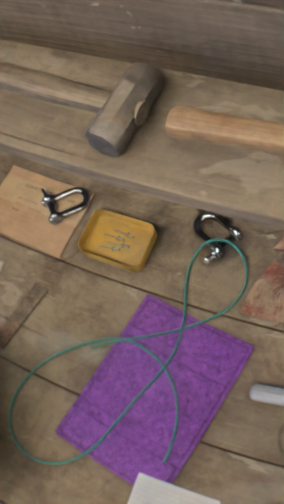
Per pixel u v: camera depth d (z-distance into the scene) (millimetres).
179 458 598
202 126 545
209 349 700
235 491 567
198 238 812
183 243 818
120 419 637
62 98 588
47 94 594
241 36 561
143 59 641
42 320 744
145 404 651
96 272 795
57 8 622
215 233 825
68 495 569
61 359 702
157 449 607
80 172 567
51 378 682
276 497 558
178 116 554
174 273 786
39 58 673
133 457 600
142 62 646
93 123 540
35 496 568
